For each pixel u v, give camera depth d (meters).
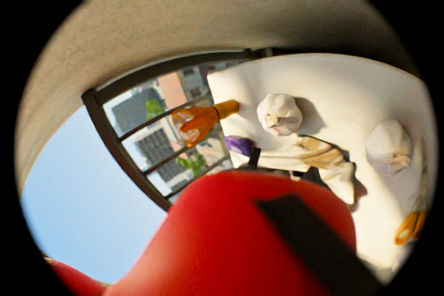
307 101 0.103
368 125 0.057
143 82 0.188
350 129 0.077
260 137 0.196
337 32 0.080
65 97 0.055
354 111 0.065
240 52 0.287
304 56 0.074
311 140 0.117
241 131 0.227
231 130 0.252
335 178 0.095
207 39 0.170
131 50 0.095
